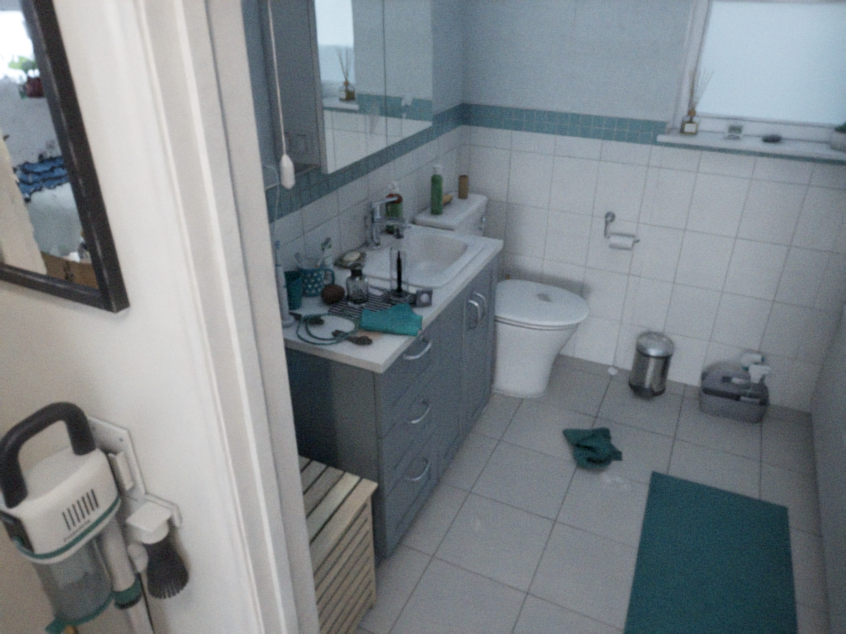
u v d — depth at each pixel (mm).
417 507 2174
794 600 1992
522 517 2303
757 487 2439
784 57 2437
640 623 1921
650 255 2840
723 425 2767
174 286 761
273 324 914
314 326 1809
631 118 2622
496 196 3035
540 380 2893
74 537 917
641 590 2022
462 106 2911
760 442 2670
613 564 2123
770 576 2070
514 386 2920
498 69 2775
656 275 2868
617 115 2639
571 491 2417
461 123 2942
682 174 2633
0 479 844
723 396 2854
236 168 777
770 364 2823
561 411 2850
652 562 2117
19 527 867
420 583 2056
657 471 2514
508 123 2854
